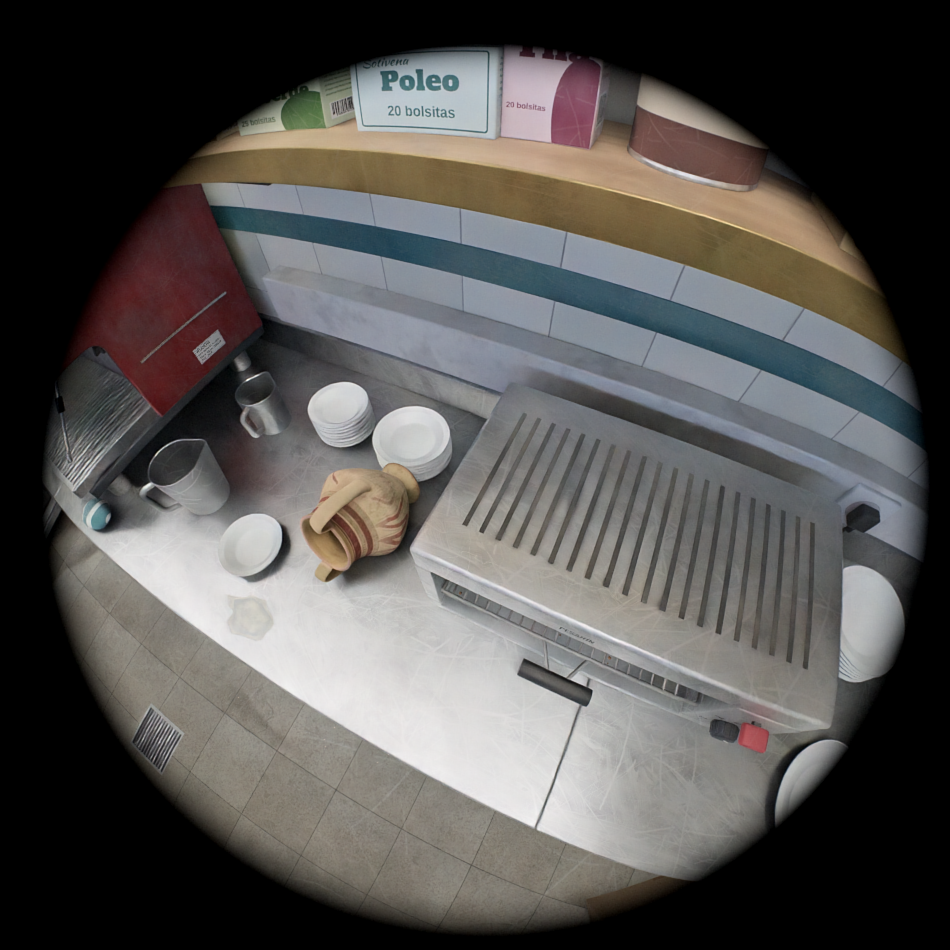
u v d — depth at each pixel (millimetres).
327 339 818
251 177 292
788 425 511
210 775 1147
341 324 698
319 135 297
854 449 497
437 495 708
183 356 682
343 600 606
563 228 237
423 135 284
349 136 289
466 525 417
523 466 459
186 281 626
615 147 280
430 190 251
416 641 576
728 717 410
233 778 1152
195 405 818
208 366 743
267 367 879
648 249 225
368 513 542
